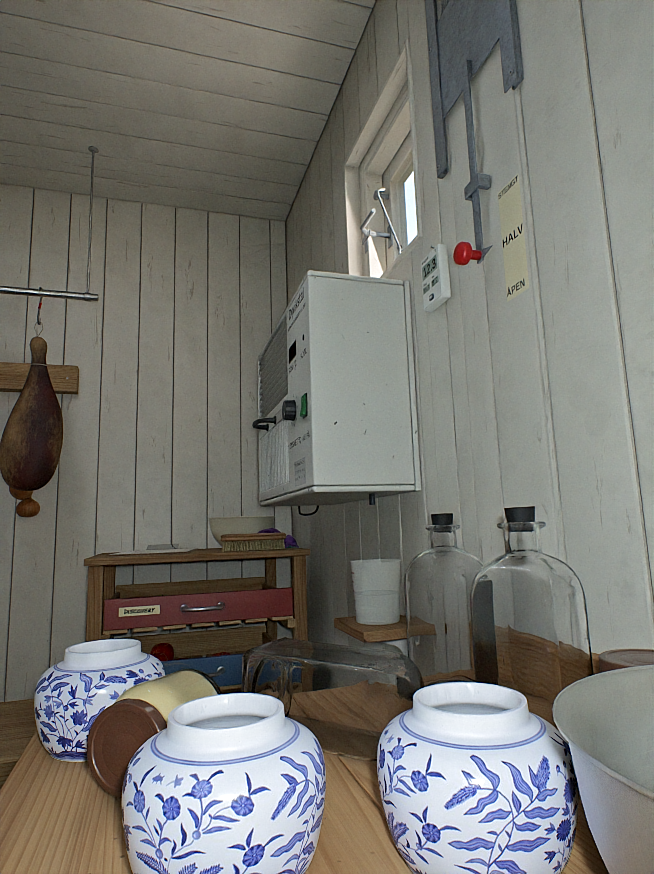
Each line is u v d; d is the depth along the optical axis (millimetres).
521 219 770
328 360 1035
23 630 1750
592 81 650
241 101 1613
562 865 329
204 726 419
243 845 306
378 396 1053
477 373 875
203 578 1935
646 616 566
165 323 2040
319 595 1700
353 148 1453
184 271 2093
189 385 2029
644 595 569
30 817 439
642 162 580
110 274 2011
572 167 679
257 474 2050
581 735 315
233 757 330
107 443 1914
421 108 1080
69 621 1792
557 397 698
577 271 668
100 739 461
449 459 954
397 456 1044
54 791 483
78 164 1862
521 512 545
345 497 1196
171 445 1977
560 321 695
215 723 421
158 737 367
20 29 1361
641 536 574
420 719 369
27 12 1318
